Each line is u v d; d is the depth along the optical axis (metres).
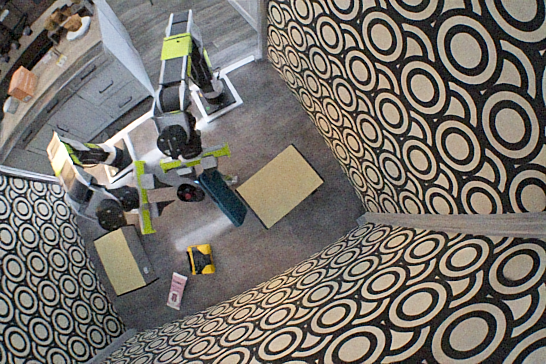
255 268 0.820
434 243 0.365
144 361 0.454
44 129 1.179
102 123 1.642
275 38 0.761
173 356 0.452
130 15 2.114
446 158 0.328
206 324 0.623
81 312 0.596
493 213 0.242
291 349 0.322
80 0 0.925
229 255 0.832
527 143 0.143
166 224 0.861
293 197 0.751
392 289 0.331
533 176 0.143
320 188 0.864
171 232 0.854
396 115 0.418
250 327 0.485
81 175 0.370
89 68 1.097
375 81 0.424
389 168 0.546
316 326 0.360
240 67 0.970
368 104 0.496
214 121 0.928
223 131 0.918
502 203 0.217
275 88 0.944
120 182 0.899
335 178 0.868
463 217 0.318
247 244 0.838
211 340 0.490
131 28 2.062
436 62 0.250
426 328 0.190
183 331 0.628
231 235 0.846
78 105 1.282
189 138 0.491
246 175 0.884
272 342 0.374
